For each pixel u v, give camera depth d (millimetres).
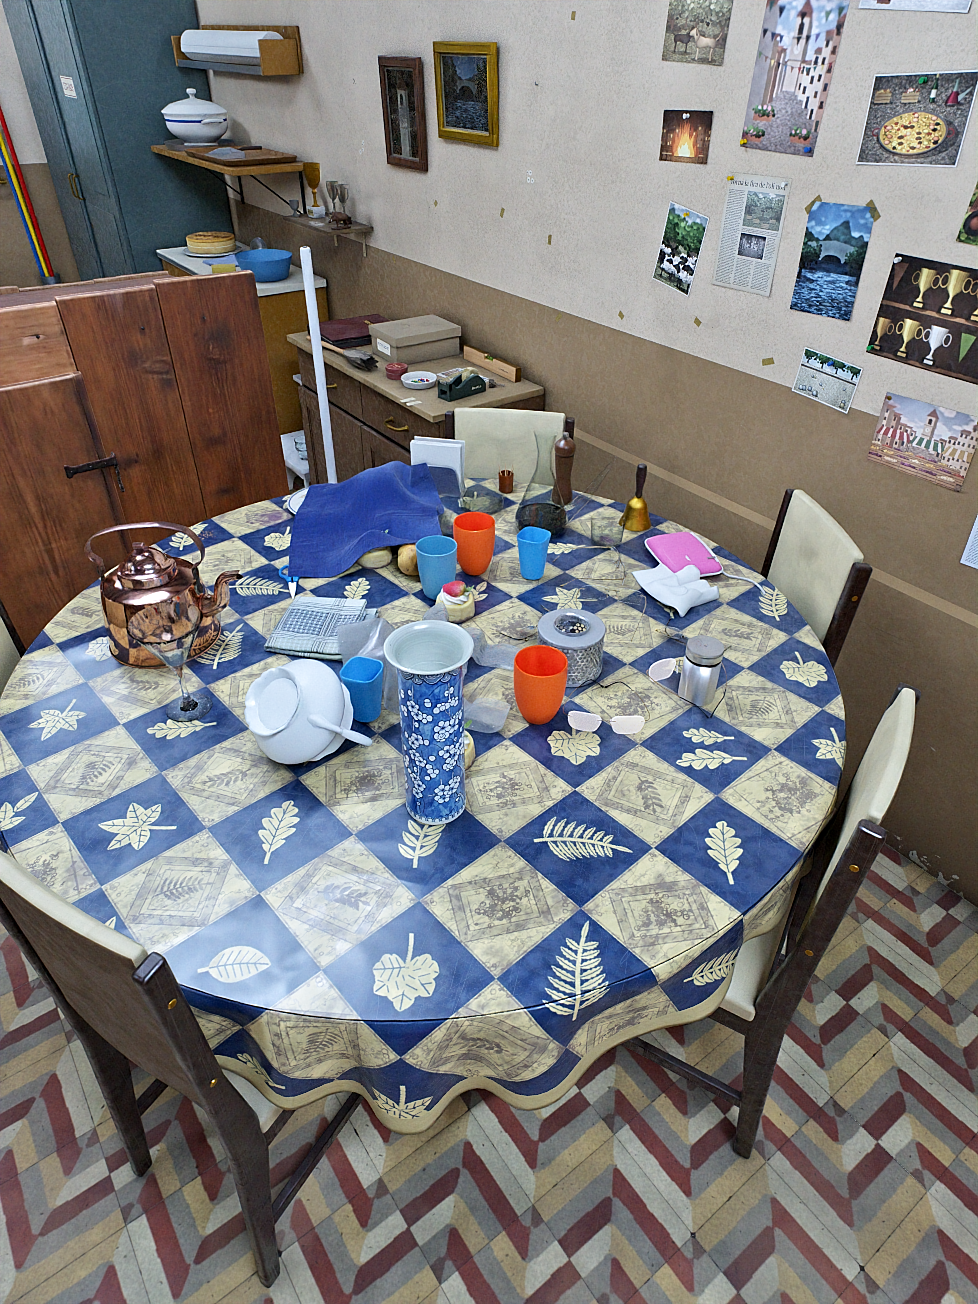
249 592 1733
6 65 4597
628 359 2298
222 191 4075
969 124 1458
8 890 947
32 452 1976
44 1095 1646
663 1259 1431
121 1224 1471
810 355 1847
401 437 2690
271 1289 1396
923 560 1802
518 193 2425
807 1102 1640
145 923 1086
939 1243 1456
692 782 1295
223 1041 1073
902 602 1878
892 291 1657
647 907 1108
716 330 2028
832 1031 1756
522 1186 1518
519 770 1314
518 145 2358
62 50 3662
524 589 1748
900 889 2048
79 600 1705
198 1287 1398
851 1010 1794
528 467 2205
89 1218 1479
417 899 1117
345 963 1040
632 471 2442
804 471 1965
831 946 1918
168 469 2208
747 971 1349
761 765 1326
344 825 1221
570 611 1516
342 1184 1519
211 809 1246
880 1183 1528
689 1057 1709
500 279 2627
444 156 2641
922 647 1878
